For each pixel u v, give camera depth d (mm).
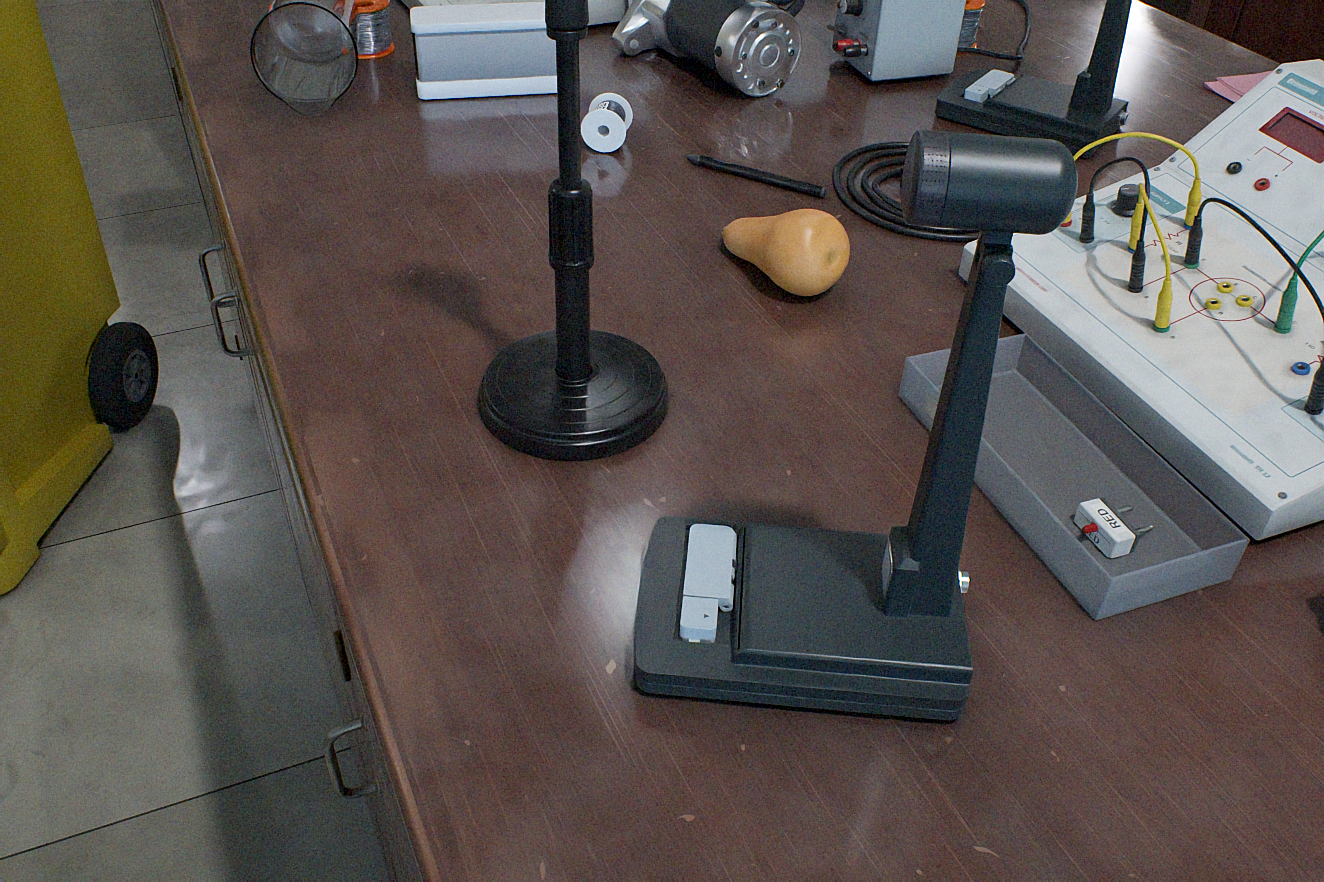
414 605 630
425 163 1068
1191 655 616
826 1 1478
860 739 568
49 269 1875
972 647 617
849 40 1243
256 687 1679
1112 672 605
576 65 630
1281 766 559
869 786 546
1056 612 639
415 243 948
